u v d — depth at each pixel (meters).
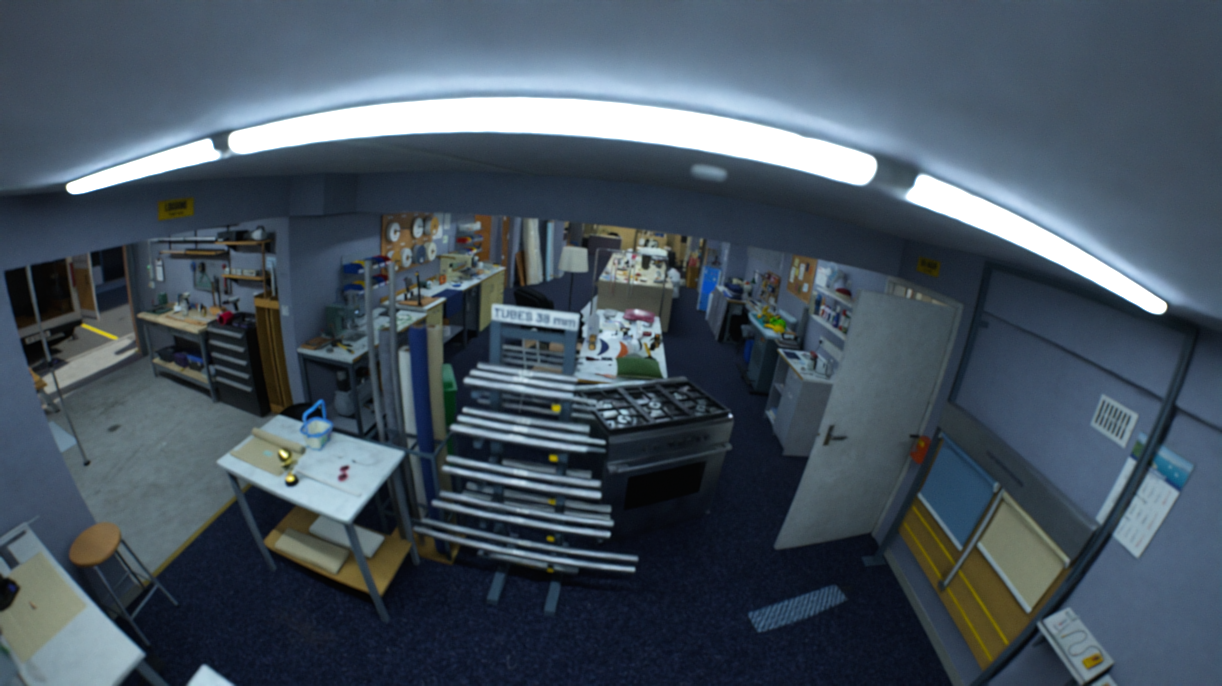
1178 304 0.499
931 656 1.678
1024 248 0.944
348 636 1.564
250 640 1.242
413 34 0.281
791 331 5.326
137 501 1.580
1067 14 0.082
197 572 1.422
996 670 1.188
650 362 3.716
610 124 0.542
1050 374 1.454
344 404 3.220
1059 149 0.221
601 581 2.401
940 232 1.467
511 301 8.546
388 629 1.706
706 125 0.529
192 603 1.222
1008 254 1.314
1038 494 1.262
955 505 1.926
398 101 0.519
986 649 1.271
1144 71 0.075
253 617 1.380
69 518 0.717
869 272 3.664
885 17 0.171
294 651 1.324
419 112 0.528
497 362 1.899
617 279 7.552
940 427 2.180
